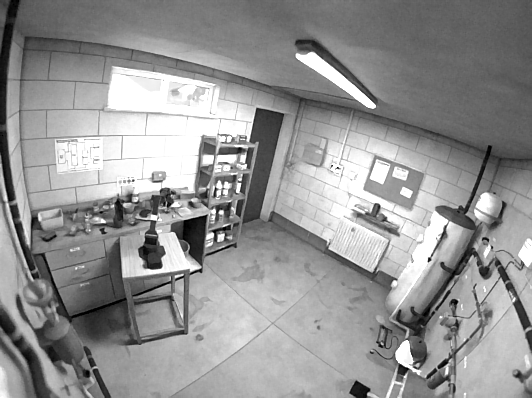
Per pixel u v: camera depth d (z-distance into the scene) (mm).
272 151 3822
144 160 2019
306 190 3722
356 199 3175
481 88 586
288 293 2591
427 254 2095
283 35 843
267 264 3059
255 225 4039
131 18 777
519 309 596
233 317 2087
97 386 1016
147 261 1404
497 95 556
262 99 2911
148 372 1298
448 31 382
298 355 1782
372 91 1472
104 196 1812
